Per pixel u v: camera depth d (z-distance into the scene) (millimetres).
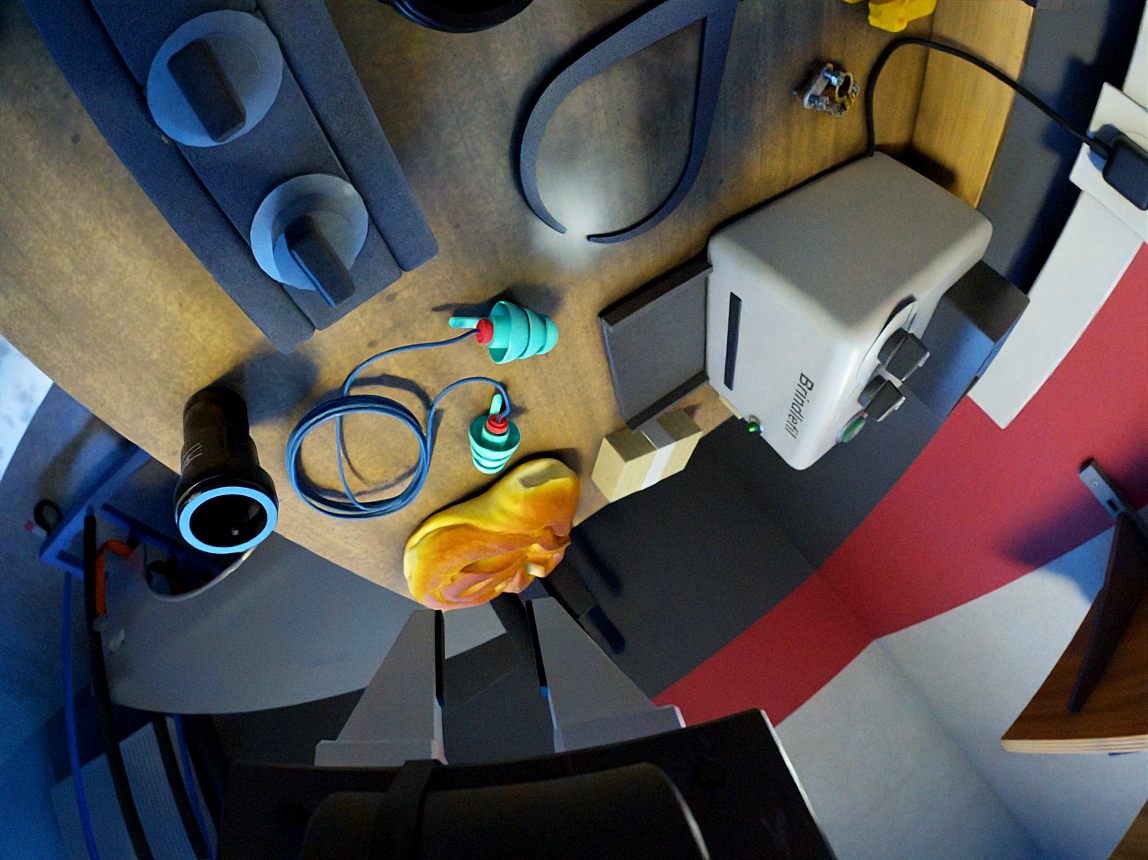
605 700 116
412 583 337
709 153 248
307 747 775
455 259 214
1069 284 260
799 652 1084
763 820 68
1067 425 355
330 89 92
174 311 147
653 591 1231
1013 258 334
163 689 574
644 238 270
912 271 249
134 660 606
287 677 573
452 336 245
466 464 325
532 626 141
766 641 1114
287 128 93
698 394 444
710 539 1272
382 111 147
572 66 168
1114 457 308
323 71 88
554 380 316
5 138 60
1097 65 155
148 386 157
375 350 223
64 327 116
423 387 257
